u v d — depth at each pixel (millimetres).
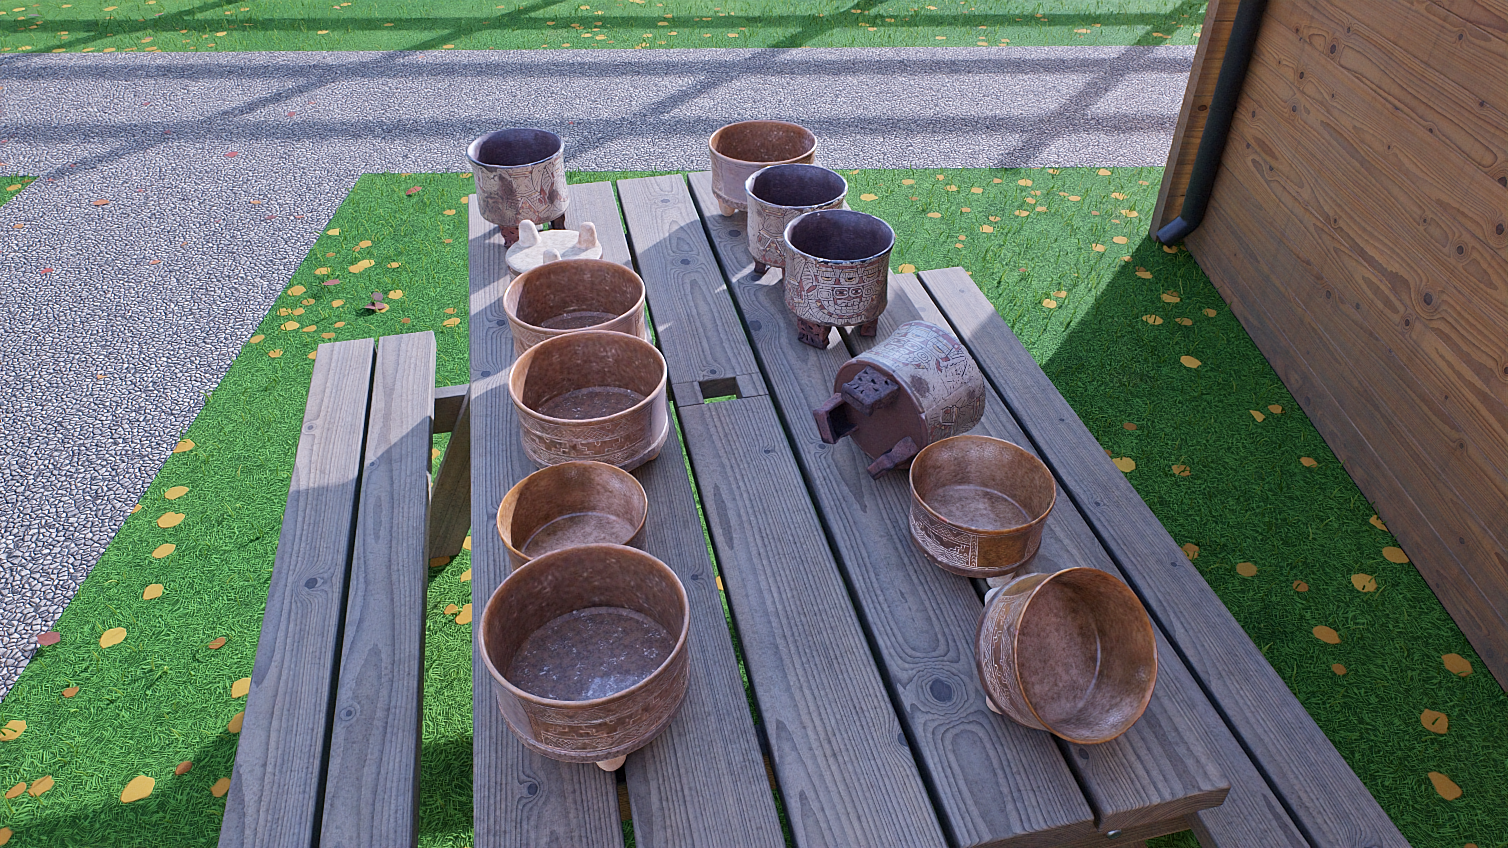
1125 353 2868
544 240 1672
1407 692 1959
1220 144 3031
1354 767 1830
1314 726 1383
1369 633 2073
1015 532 1093
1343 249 2466
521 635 1037
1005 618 974
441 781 1807
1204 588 1581
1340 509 2363
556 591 1050
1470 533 2044
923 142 4031
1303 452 2526
